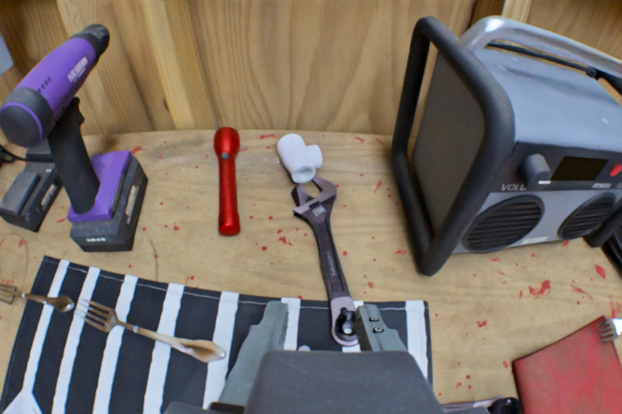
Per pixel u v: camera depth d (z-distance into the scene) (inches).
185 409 2.31
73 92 8.84
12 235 12.87
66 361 9.07
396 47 16.86
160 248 13.05
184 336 10.59
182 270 12.43
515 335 10.41
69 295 11.05
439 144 11.77
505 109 6.29
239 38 16.90
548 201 9.64
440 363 10.05
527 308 11.11
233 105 20.97
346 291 11.60
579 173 8.23
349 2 14.87
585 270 11.96
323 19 15.83
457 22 14.91
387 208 14.56
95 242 11.88
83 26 12.10
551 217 10.57
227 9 15.32
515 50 10.29
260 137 17.59
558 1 11.97
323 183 14.97
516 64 9.87
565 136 7.30
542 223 10.88
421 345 10.53
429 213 13.23
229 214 13.11
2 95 18.30
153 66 18.20
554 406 7.51
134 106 19.45
